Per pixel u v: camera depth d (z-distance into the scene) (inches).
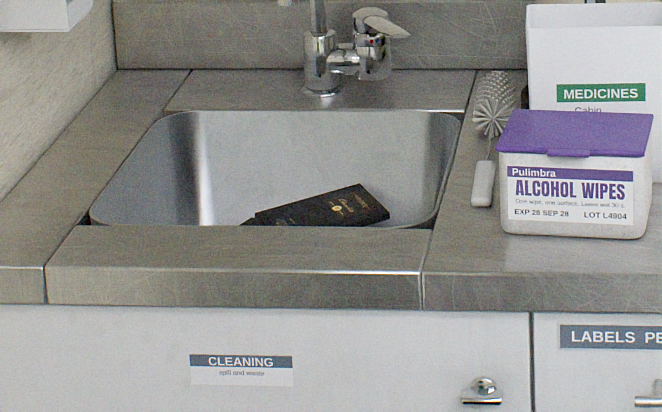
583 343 65.25
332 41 83.17
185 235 68.52
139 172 78.00
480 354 65.84
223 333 66.67
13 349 67.77
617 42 70.29
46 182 74.27
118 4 87.51
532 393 66.94
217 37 87.47
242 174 82.88
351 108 81.88
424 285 64.83
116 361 67.47
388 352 66.20
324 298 65.38
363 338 66.14
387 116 81.50
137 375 67.55
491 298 64.70
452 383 66.30
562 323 65.12
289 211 79.68
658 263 64.70
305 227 69.03
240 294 65.68
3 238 68.81
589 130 67.81
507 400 66.27
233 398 67.41
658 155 71.66
